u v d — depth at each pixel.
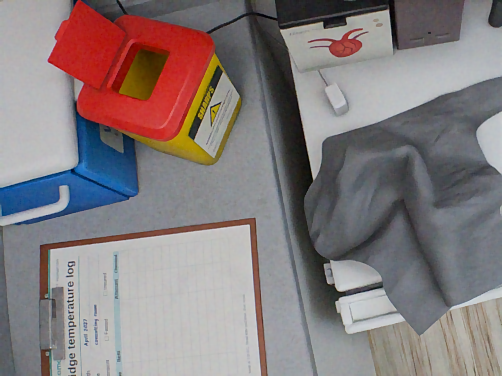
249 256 0.703
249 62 0.776
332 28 0.732
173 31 0.594
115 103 0.572
